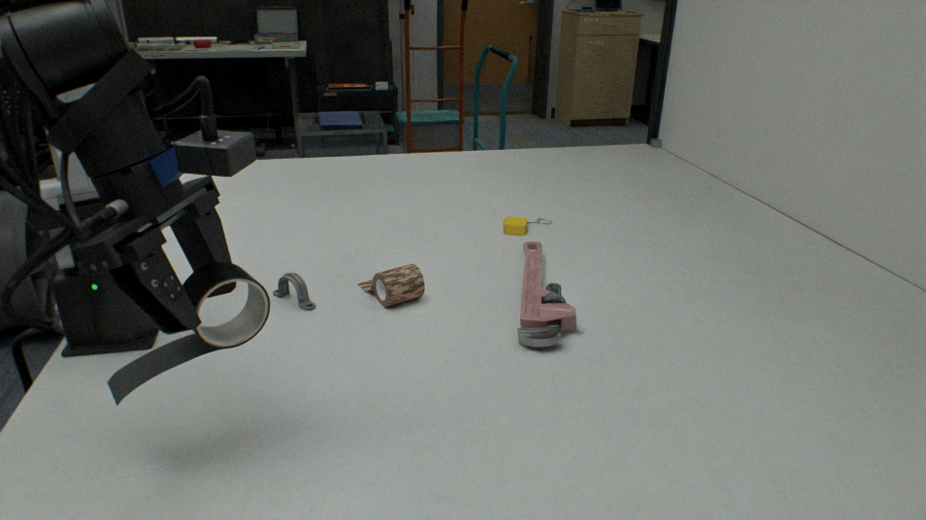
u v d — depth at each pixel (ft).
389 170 4.237
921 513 1.620
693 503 1.640
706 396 2.054
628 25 17.314
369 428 1.884
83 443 1.801
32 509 1.581
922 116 2.716
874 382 2.139
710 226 3.417
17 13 1.384
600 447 1.827
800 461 1.787
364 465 1.744
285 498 1.631
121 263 1.429
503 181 4.065
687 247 3.153
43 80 1.404
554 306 2.420
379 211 3.534
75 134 1.444
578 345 2.318
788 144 3.534
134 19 15.156
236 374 2.117
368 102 17.149
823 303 2.644
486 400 2.015
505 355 2.250
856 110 3.058
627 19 17.238
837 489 1.692
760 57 3.707
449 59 18.586
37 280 7.209
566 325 2.358
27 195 1.843
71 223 1.994
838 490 1.688
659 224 3.430
